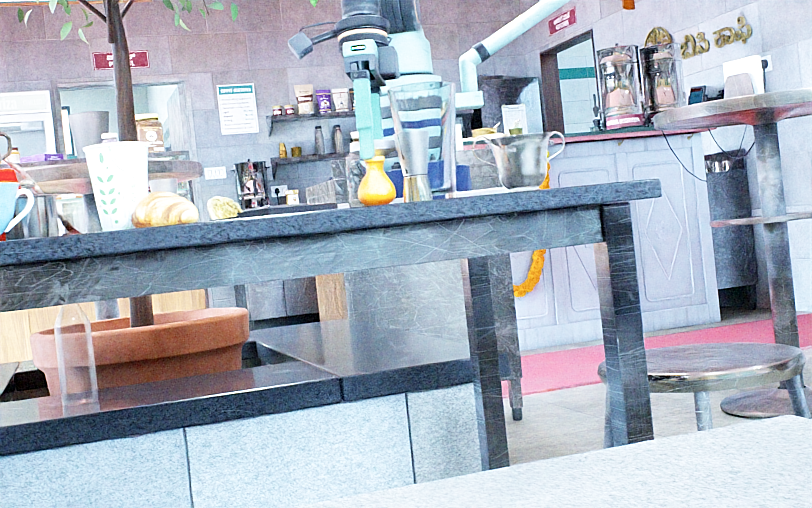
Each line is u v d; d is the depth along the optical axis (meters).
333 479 1.938
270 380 1.961
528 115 8.823
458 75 8.939
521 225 1.293
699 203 5.878
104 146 1.252
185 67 8.222
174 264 1.161
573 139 5.467
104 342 2.190
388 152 1.282
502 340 3.587
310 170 8.514
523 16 1.681
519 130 5.502
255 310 7.741
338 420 1.944
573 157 5.655
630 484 0.961
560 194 1.269
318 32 8.566
